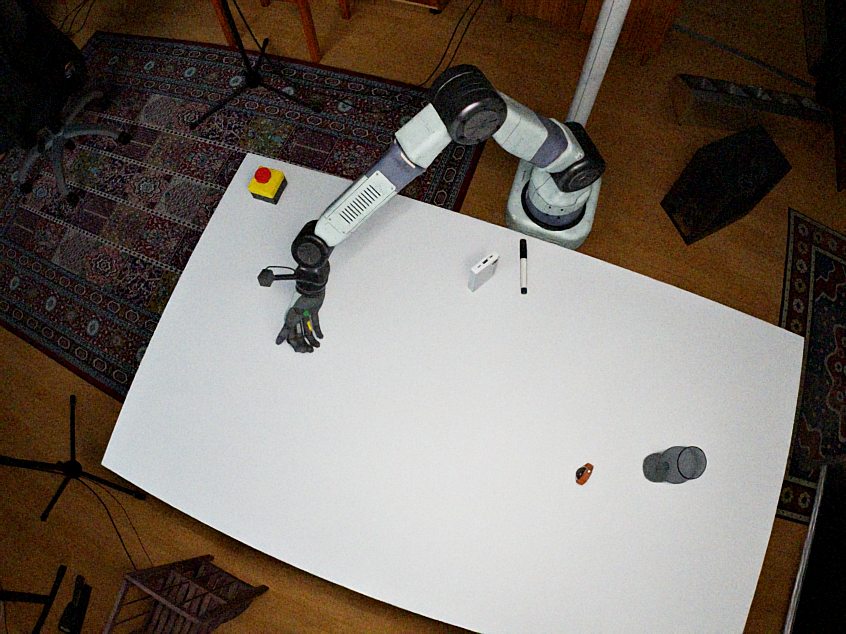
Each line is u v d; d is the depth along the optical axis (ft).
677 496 3.417
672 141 7.529
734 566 3.216
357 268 3.998
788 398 3.623
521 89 7.818
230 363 3.761
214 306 3.906
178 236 7.016
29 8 5.076
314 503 3.440
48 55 5.766
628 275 3.970
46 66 5.673
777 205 7.186
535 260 4.012
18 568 5.446
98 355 6.446
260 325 3.855
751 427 3.560
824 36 7.741
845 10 7.216
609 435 3.577
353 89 7.813
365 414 3.643
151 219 7.117
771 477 3.424
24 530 5.618
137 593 5.431
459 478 3.497
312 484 3.483
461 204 7.122
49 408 6.202
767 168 5.716
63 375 6.363
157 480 3.467
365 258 4.024
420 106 7.681
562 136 3.185
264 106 7.740
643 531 3.344
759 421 3.573
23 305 6.695
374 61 8.030
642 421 3.603
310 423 3.621
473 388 3.699
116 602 3.694
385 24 8.331
